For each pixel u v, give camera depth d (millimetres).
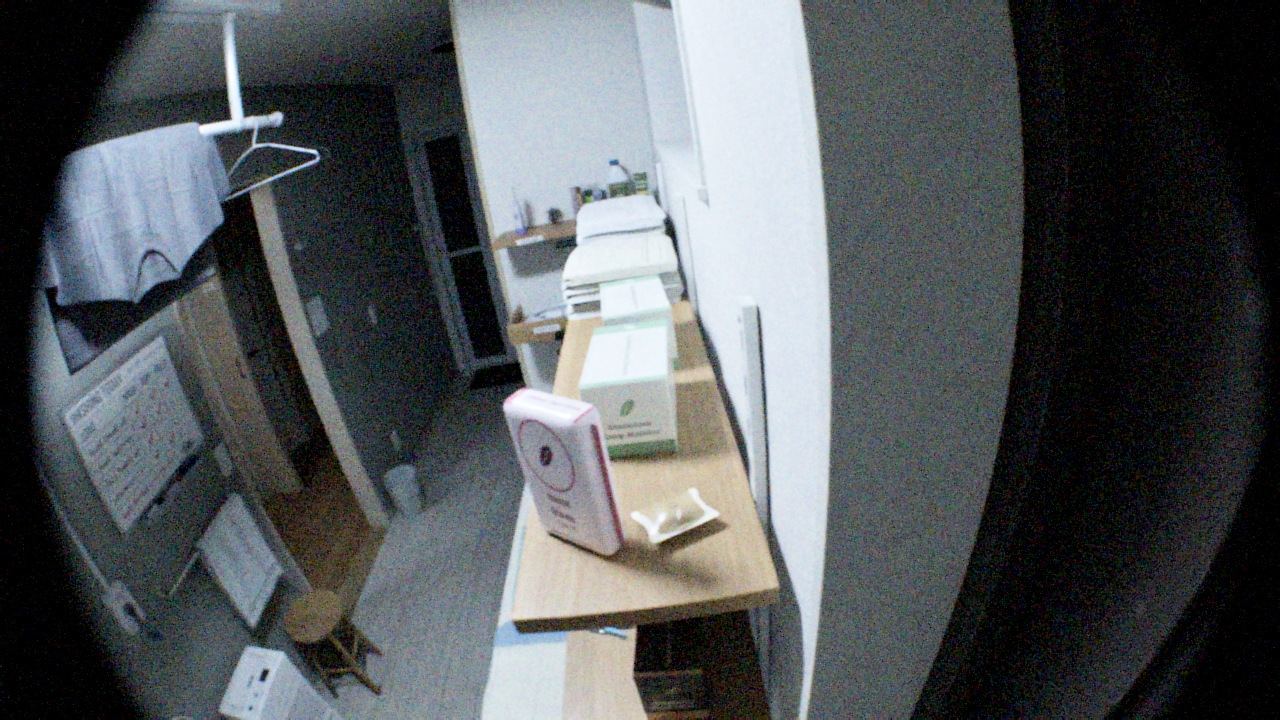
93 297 562
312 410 4209
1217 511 120
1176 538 145
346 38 1820
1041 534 242
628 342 633
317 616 1808
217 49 1181
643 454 585
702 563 438
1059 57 142
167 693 1006
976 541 278
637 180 1773
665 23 1261
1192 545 134
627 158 1852
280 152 2218
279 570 1780
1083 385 203
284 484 3342
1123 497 186
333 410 2659
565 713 576
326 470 3627
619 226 1194
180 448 1433
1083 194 165
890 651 318
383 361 3308
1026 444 223
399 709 1853
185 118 1454
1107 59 139
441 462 3559
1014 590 261
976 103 178
